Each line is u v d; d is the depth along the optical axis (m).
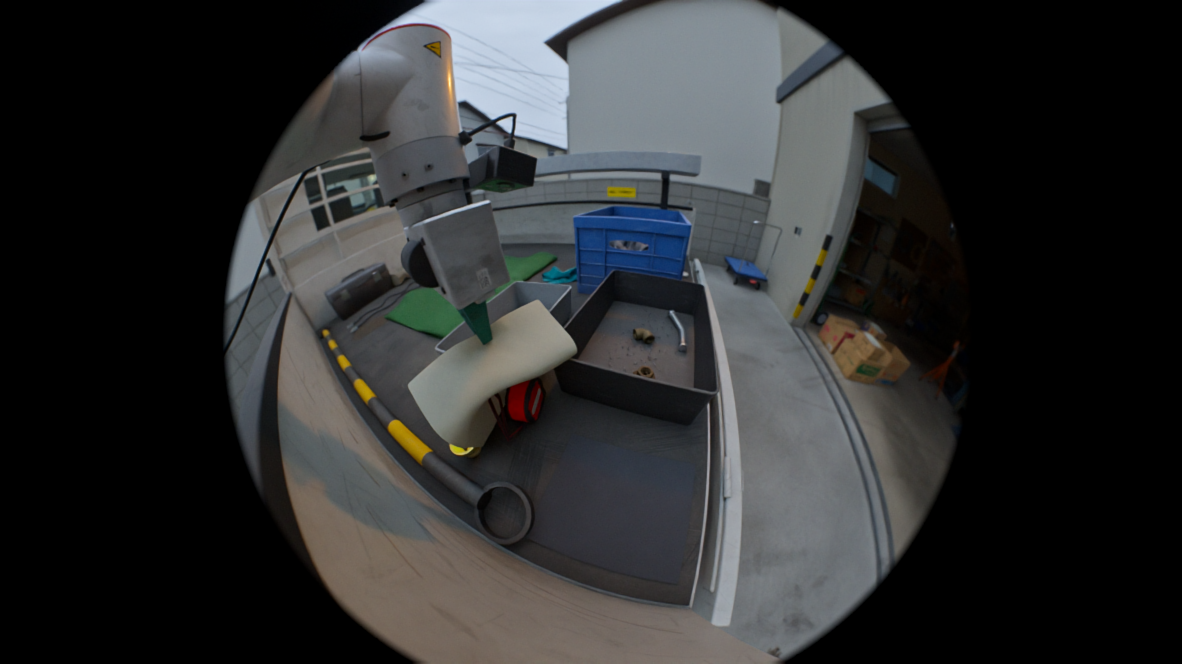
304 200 0.363
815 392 1.043
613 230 0.587
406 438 0.264
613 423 0.353
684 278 0.867
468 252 0.126
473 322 0.198
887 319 1.752
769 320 1.775
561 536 0.205
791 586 0.284
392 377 0.412
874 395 0.889
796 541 0.429
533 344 0.268
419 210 0.111
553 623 0.063
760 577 0.367
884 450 0.546
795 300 1.649
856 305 1.996
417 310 0.673
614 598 0.138
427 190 0.106
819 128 0.829
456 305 0.134
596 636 0.057
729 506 0.234
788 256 1.793
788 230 1.761
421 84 0.053
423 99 0.062
